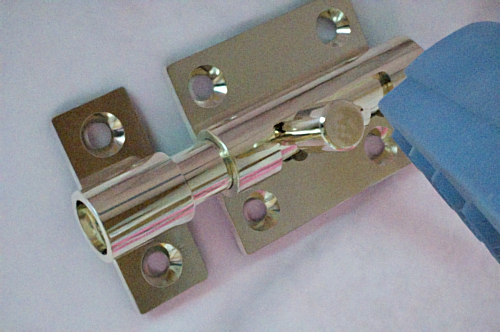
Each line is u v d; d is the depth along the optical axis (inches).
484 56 2.45
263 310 7.00
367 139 7.38
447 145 2.09
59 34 6.41
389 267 7.50
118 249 5.98
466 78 2.39
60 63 6.41
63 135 6.29
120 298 6.53
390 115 2.75
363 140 7.31
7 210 6.22
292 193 7.02
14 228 6.23
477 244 7.89
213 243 6.85
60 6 6.42
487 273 7.92
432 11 7.78
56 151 6.38
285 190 7.00
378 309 7.44
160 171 6.11
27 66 6.31
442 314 7.70
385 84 6.91
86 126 6.40
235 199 6.82
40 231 6.31
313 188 7.10
